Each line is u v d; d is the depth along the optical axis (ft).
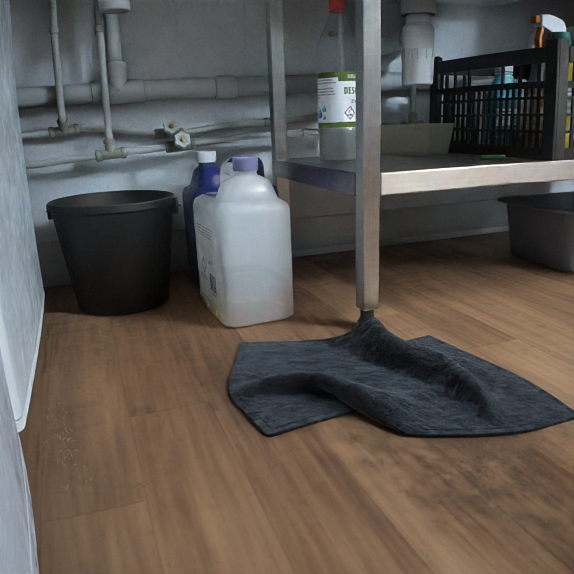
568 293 3.681
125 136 4.198
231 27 4.272
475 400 2.251
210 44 4.249
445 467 1.910
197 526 1.666
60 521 1.688
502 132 3.893
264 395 2.404
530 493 1.753
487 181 3.189
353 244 5.104
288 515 1.703
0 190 2.046
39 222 4.131
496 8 5.041
